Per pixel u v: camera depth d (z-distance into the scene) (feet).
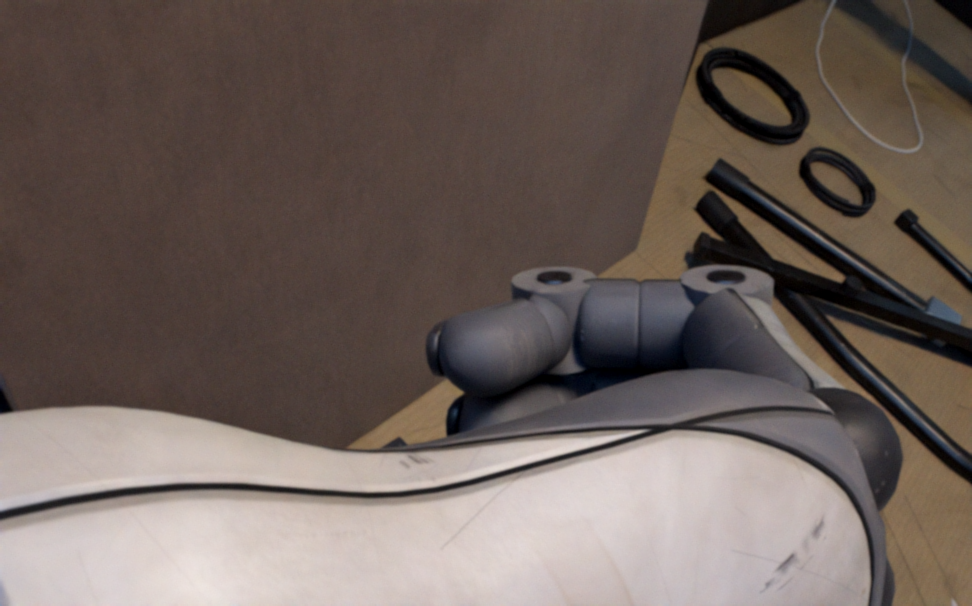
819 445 0.278
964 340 3.302
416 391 2.249
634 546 0.230
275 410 1.777
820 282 3.111
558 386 0.477
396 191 1.694
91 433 0.183
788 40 4.539
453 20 1.547
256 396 1.697
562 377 0.480
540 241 2.351
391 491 0.211
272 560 0.180
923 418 3.028
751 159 3.695
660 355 0.451
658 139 2.622
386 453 0.229
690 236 3.199
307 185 1.479
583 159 2.284
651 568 0.232
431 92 1.611
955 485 3.016
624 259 2.966
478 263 2.134
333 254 1.644
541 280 0.450
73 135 1.082
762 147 3.791
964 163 4.580
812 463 0.273
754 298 0.436
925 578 2.694
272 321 1.608
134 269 1.278
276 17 1.232
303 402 1.845
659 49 2.285
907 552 2.726
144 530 0.169
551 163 2.151
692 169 3.460
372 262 1.763
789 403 0.283
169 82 1.151
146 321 1.354
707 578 0.243
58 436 0.180
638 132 2.474
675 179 3.370
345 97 1.435
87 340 1.281
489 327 0.405
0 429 0.181
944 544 2.819
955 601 2.691
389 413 2.195
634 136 2.467
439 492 0.216
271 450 0.203
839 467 0.282
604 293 0.443
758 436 0.264
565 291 0.437
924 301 3.435
